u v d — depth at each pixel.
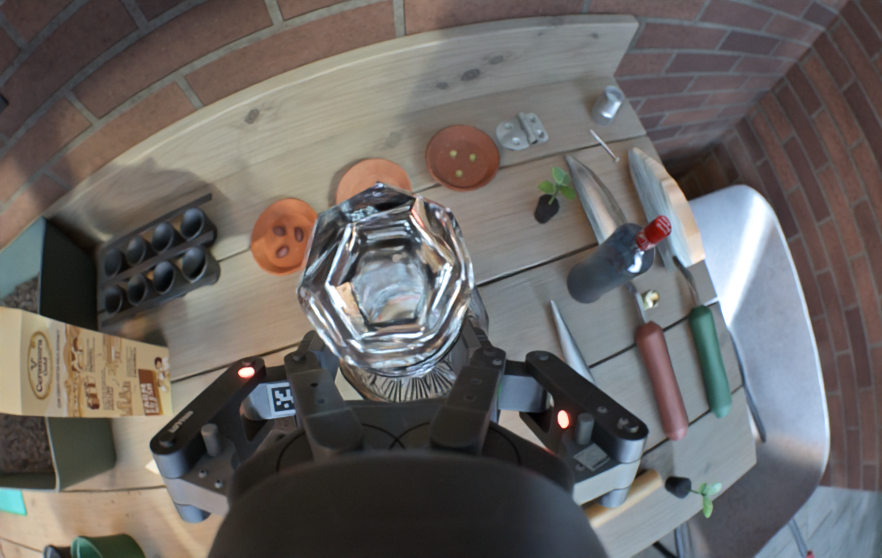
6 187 0.206
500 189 0.397
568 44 0.373
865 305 0.463
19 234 0.265
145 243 0.333
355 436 0.076
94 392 0.210
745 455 0.322
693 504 0.309
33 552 0.218
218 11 0.224
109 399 0.227
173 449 0.070
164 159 0.316
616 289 0.372
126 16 0.175
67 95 0.193
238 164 0.384
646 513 0.309
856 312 0.495
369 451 0.082
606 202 0.380
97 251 0.366
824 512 0.959
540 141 0.411
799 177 0.620
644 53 0.447
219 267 0.362
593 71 0.432
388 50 0.322
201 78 0.277
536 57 0.384
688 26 0.395
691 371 0.350
